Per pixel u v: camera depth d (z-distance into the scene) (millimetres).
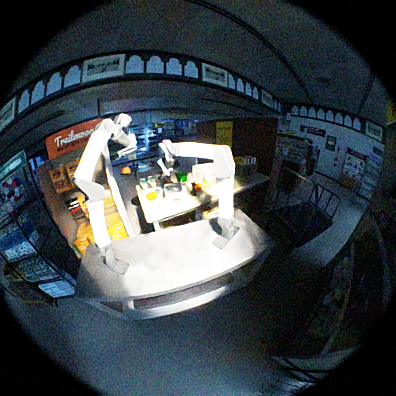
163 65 1809
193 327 632
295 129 4815
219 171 466
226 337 539
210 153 469
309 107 3527
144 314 607
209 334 575
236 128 1713
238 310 738
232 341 501
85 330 358
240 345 458
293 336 381
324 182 3414
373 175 1526
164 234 679
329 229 1358
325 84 1326
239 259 522
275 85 3000
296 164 2072
